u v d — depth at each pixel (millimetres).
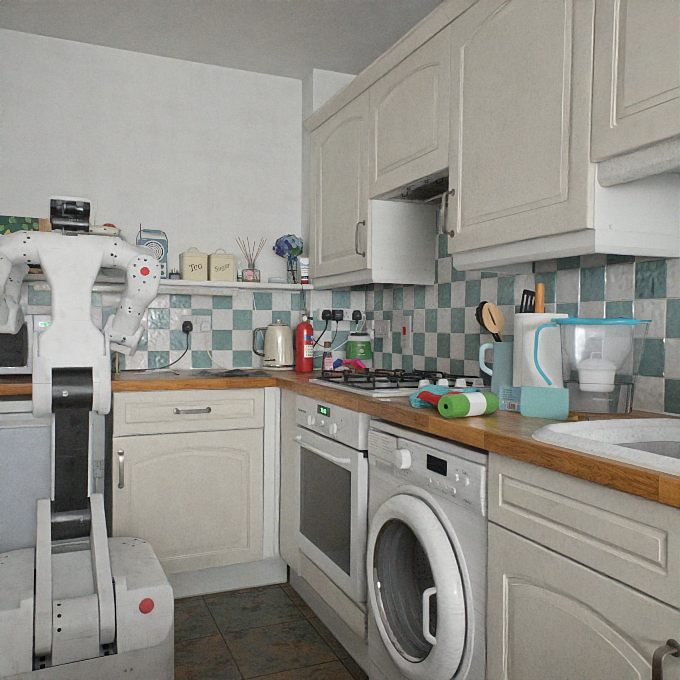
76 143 3039
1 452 2420
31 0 2662
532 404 1629
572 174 1587
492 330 2060
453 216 2068
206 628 2477
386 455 1866
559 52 1632
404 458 1719
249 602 2708
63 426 2050
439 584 1535
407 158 2350
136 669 1813
